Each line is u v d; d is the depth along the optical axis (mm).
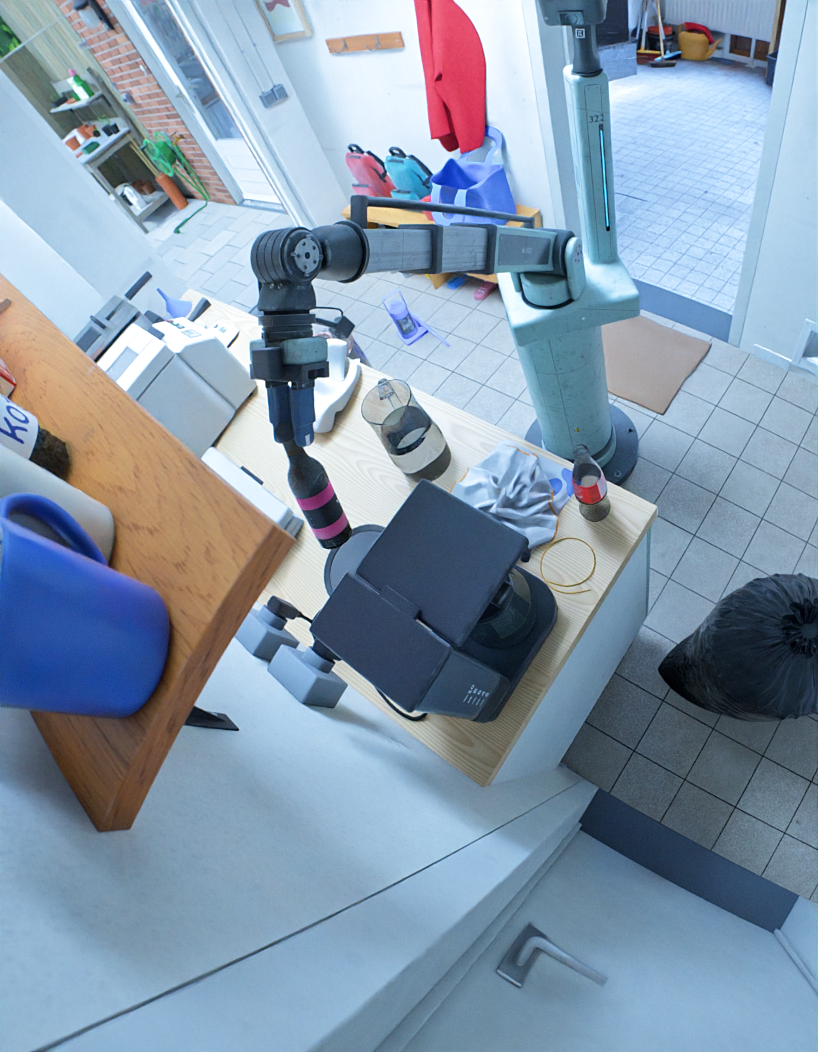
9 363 302
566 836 1312
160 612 195
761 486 1969
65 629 137
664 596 1827
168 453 240
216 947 165
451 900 369
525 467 966
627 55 3308
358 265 519
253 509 223
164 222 3182
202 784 275
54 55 1936
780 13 3113
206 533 220
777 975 1013
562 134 1641
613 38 3218
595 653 1123
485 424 1023
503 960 551
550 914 790
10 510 141
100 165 3059
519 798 863
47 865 127
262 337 457
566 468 977
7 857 114
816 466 1997
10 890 105
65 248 1295
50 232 1206
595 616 933
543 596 851
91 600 152
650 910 1099
